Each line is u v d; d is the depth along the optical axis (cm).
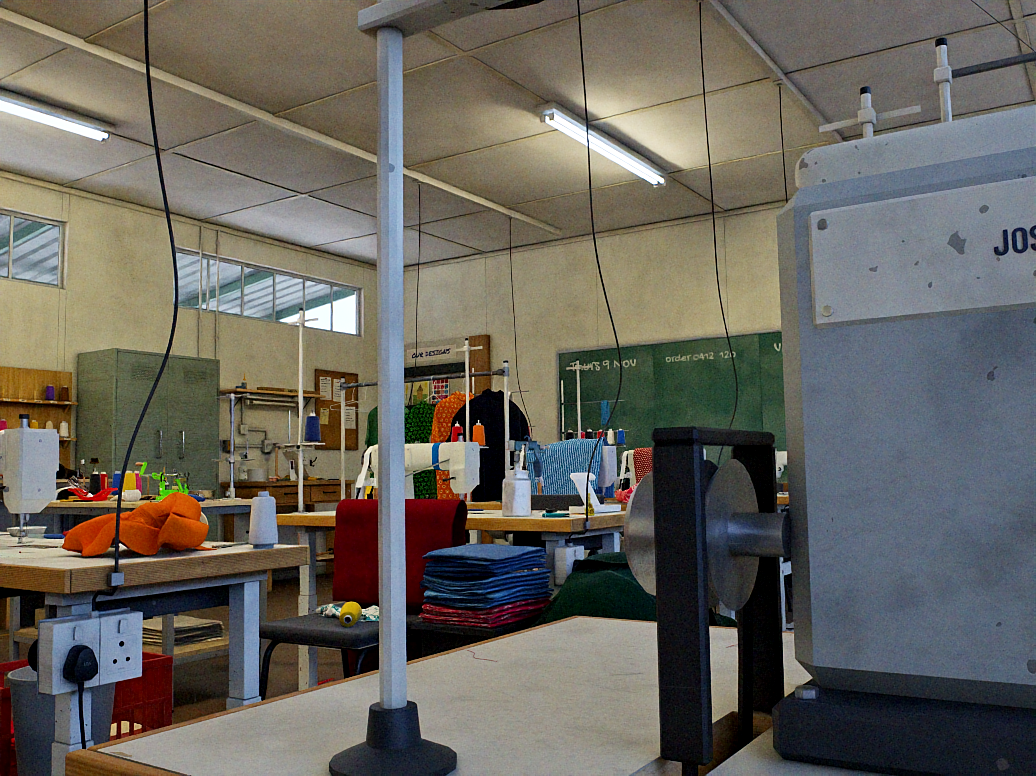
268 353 816.9
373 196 707.3
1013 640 43.0
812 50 470.6
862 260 47.7
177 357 682.9
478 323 894.8
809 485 48.7
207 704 367.4
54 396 641.6
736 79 505.1
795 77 503.4
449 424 513.9
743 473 53.5
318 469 858.1
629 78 501.9
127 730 322.3
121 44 449.0
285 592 722.3
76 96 508.8
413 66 482.1
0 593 205.8
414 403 926.9
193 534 178.3
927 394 45.8
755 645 56.0
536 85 509.1
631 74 496.8
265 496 192.9
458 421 496.9
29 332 637.4
